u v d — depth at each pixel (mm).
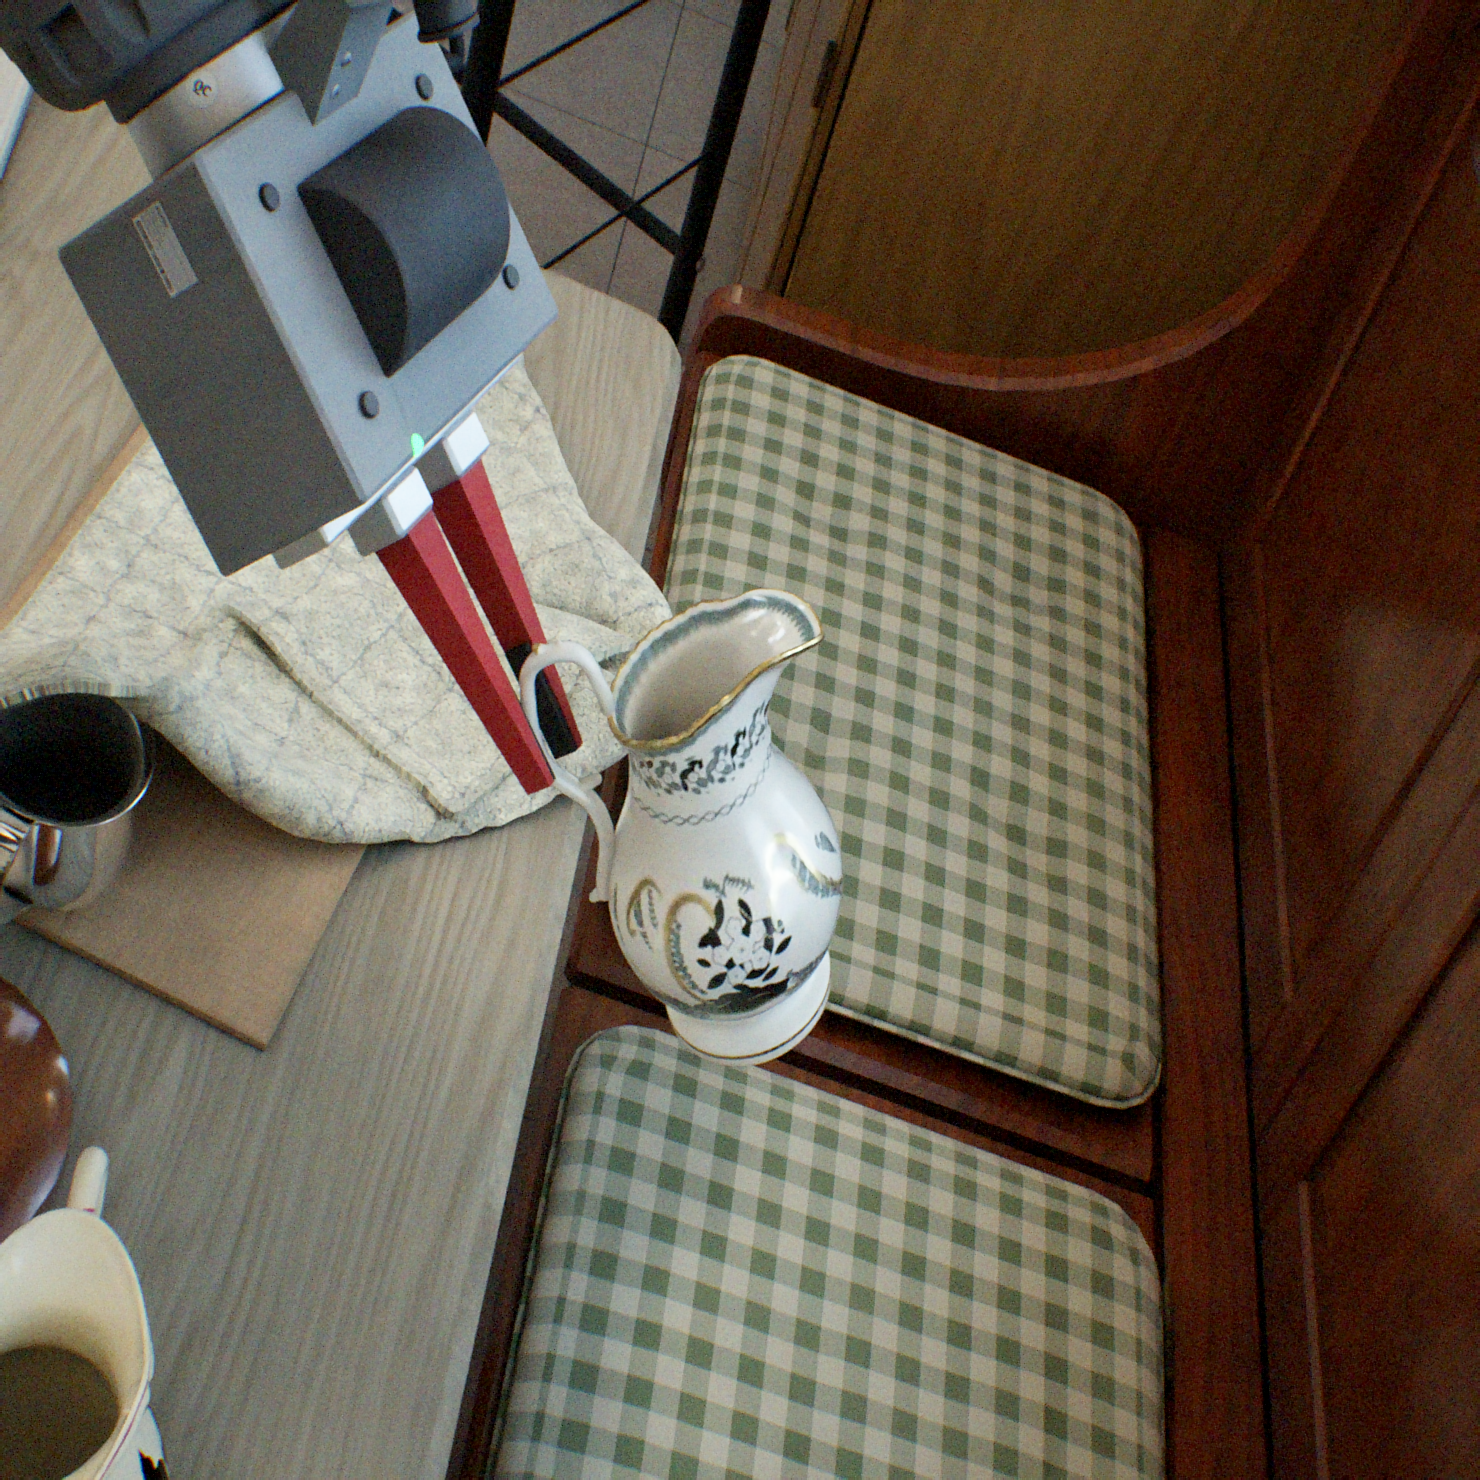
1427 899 1252
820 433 1679
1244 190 1814
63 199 1128
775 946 656
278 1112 838
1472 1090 1147
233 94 571
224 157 548
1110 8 1740
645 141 2796
